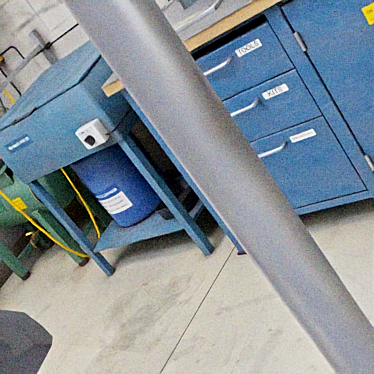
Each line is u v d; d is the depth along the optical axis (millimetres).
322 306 362
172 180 3503
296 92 2155
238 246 2860
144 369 2756
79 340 3341
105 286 3588
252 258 358
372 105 2058
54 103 2803
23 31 3558
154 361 2748
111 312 3323
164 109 306
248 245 348
